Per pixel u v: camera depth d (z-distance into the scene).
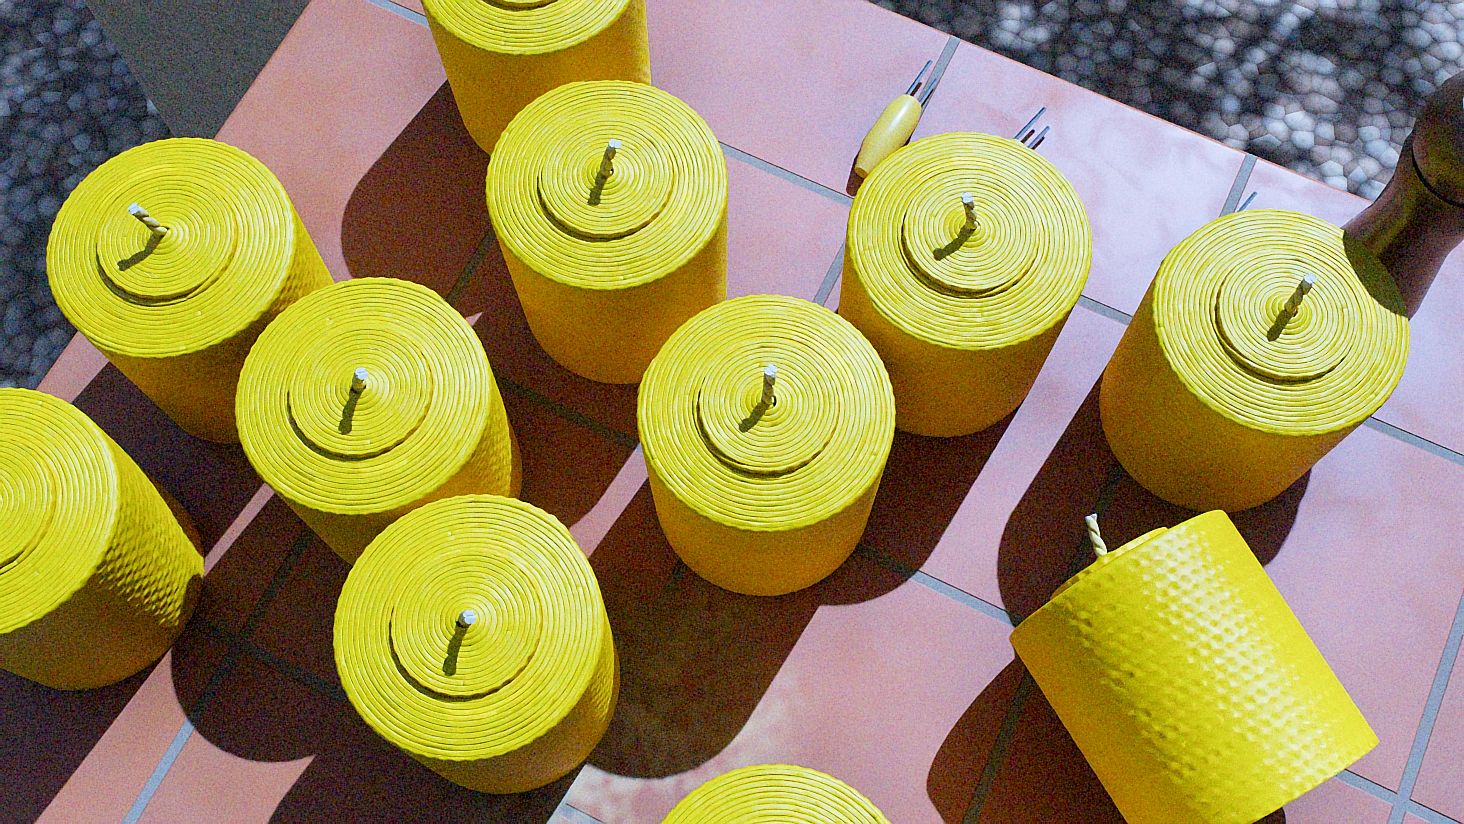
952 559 0.653
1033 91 0.737
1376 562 0.652
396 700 0.531
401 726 0.528
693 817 0.517
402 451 0.563
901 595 0.648
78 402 0.682
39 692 0.636
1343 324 0.577
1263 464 0.598
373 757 0.625
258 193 0.604
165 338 0.583
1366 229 0.639
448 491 0.572
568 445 0.673
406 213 0.715
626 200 0.598
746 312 0.584
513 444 0.639
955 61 0.743
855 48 0.746
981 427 0.670
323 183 0.721
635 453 0.672
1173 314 0.584
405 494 0.560
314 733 0.629
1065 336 0.690
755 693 0.633
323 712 0.632
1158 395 0.598
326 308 0.586
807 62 0.743
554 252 0.594
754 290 0.700
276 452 0.565
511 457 0.632
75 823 0.617
